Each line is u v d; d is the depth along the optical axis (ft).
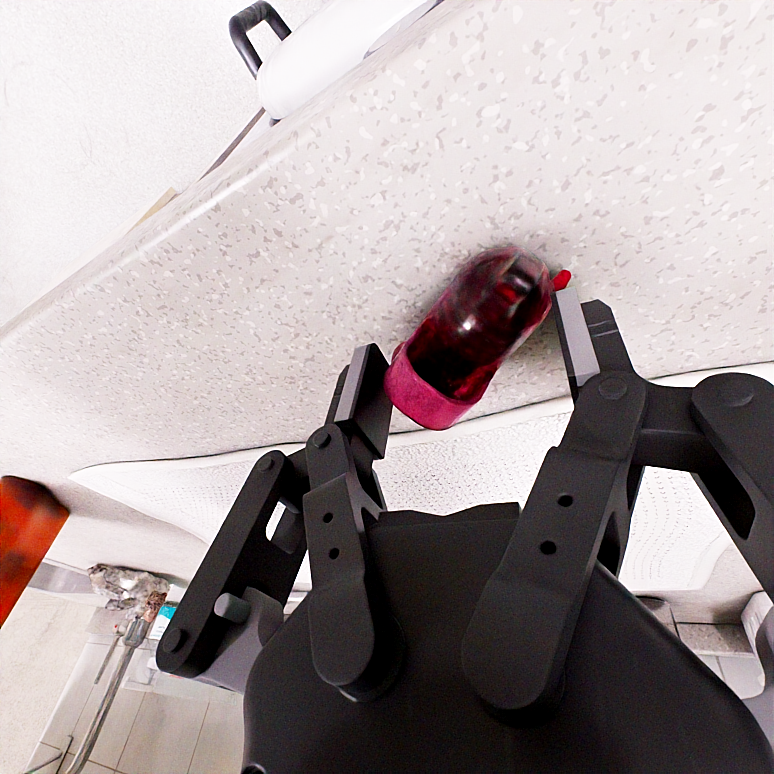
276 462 0.393
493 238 0.425
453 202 0.401
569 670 0.194
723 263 0.414
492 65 0.315
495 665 0.185
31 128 3.322
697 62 0.298
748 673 1.447
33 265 4.486
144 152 3.357
